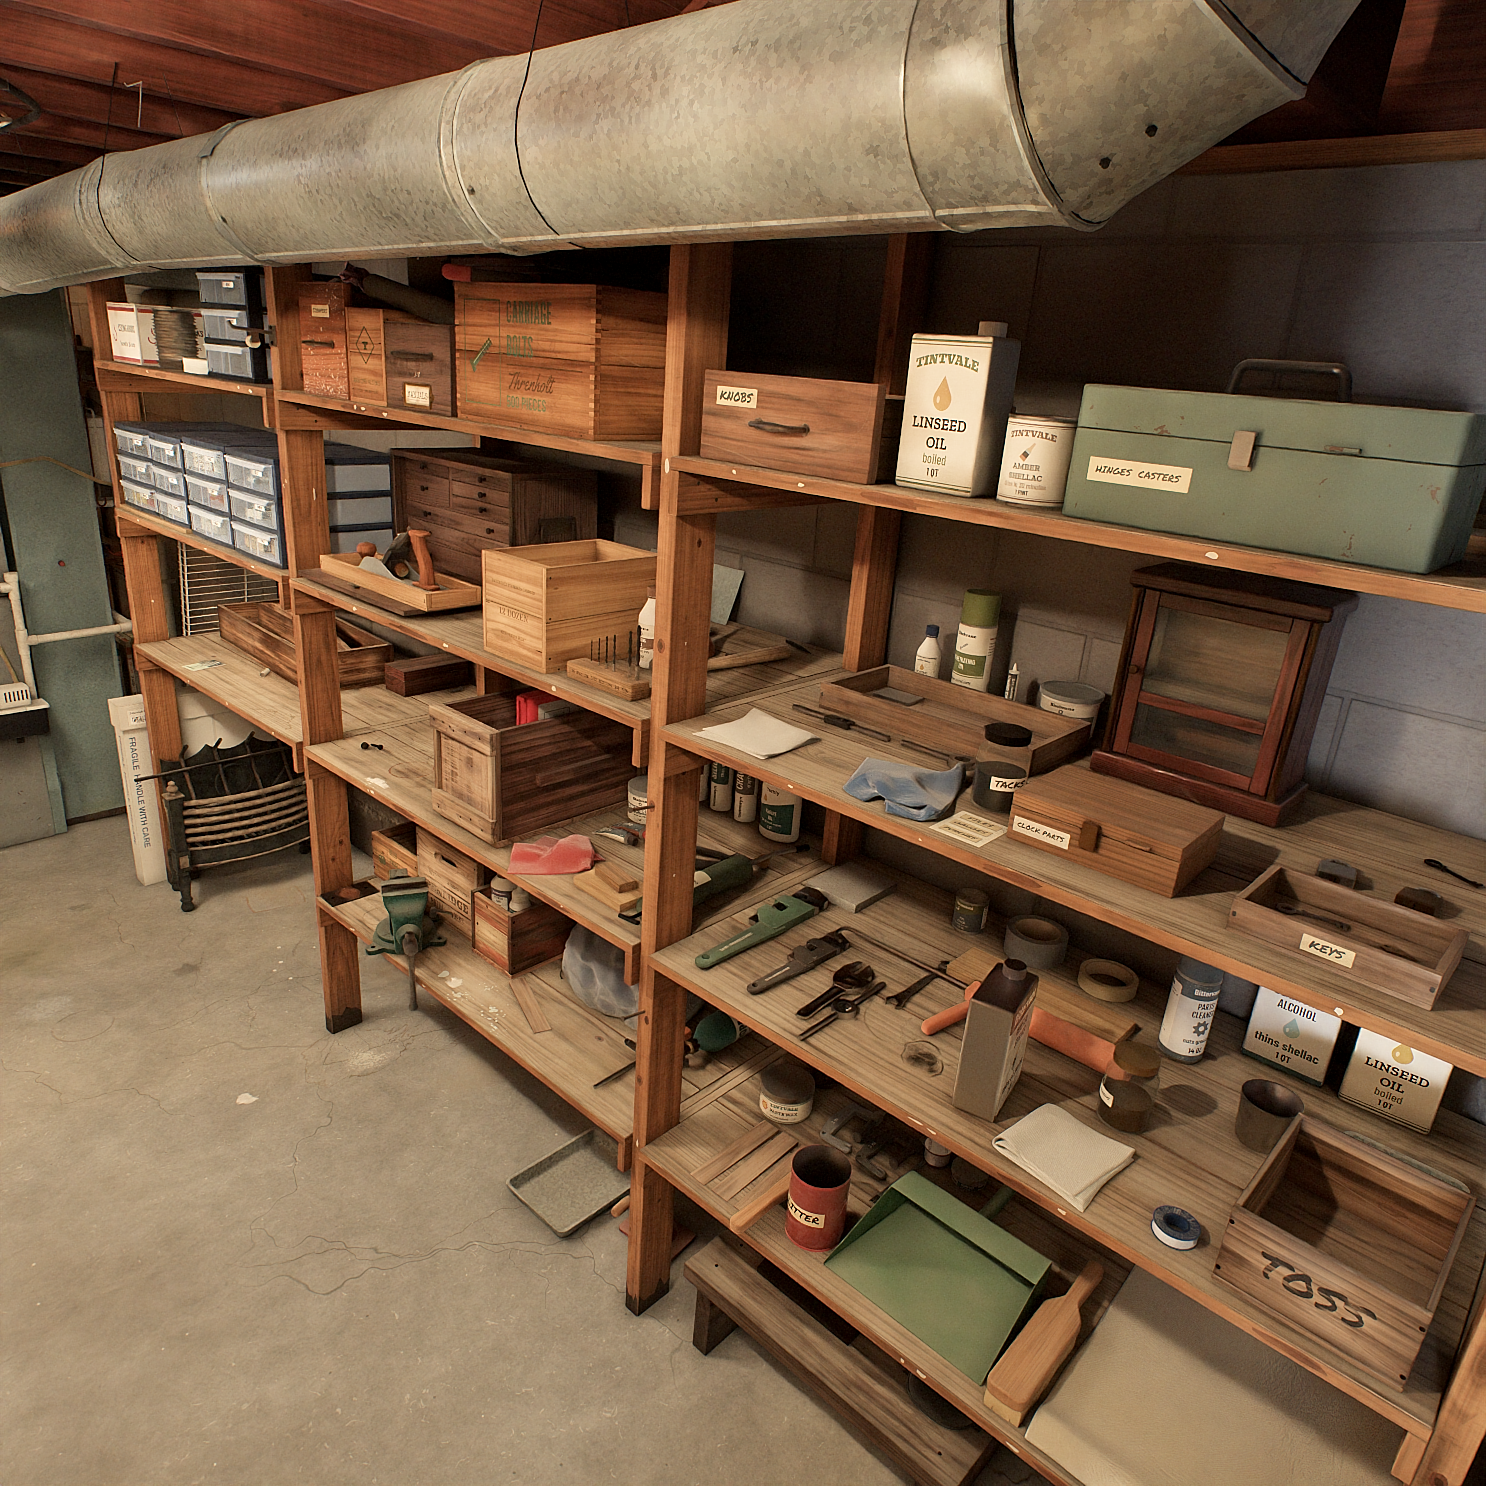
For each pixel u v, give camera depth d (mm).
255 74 1824
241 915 3401
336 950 2793
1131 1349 1599
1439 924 1122
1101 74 634
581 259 1915
